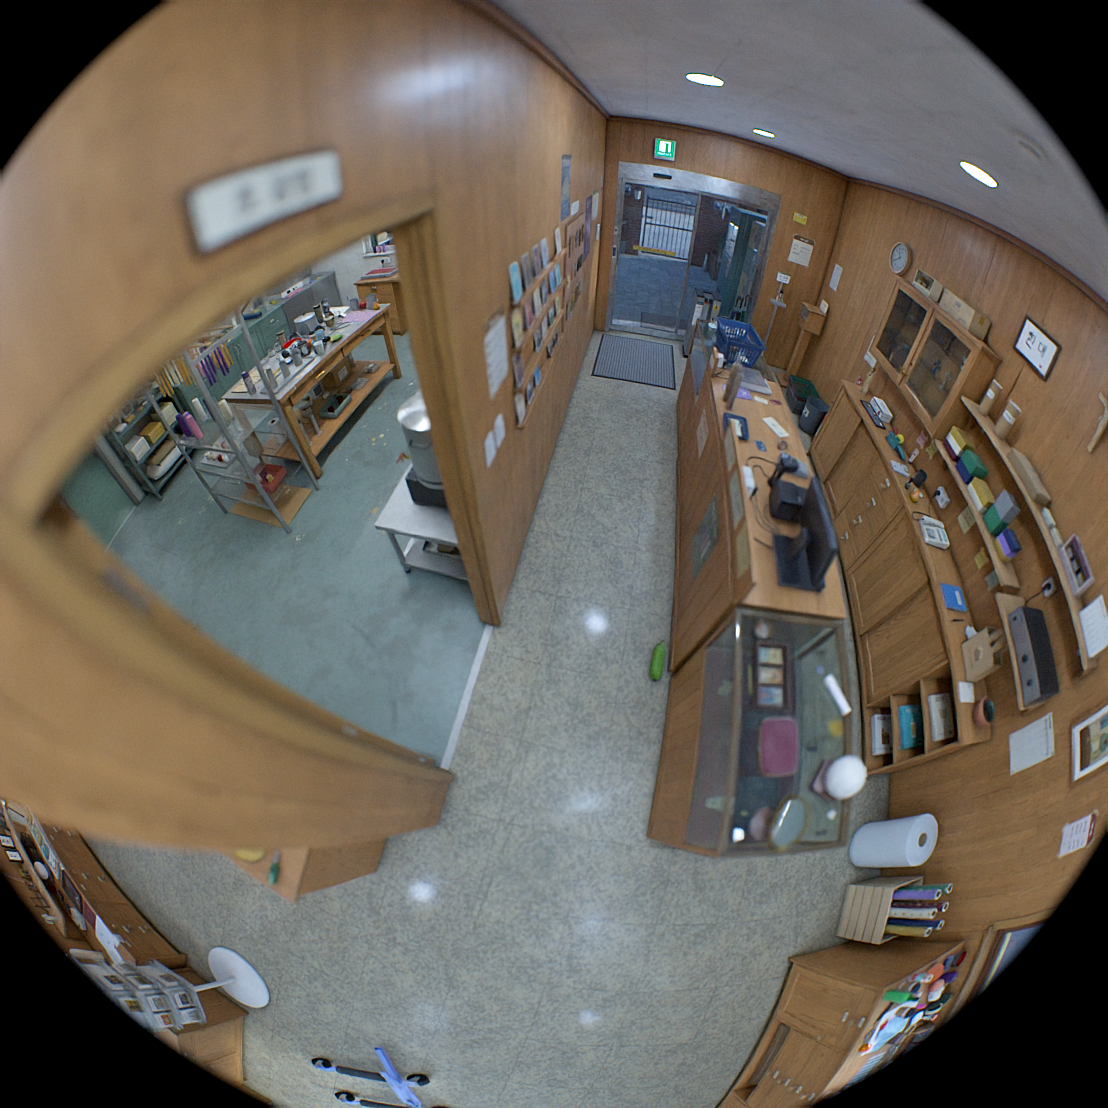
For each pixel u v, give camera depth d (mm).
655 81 1147
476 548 1688
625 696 2034
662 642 2176
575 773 1775
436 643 2224
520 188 1144
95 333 171
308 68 216
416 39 334
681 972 992
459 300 964
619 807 1652
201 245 248
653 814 1571
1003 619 861
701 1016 745
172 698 320
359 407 3703
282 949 914
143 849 1005
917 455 1964
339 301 4970
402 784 1120
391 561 2573
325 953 977
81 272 124
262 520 2782
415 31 314
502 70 664
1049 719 482
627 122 2624
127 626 254
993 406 1170
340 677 2055
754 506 1676
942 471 1686
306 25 144
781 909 1144
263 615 2269
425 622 2306
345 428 3492
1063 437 628
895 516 1895
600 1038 720
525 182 1172
